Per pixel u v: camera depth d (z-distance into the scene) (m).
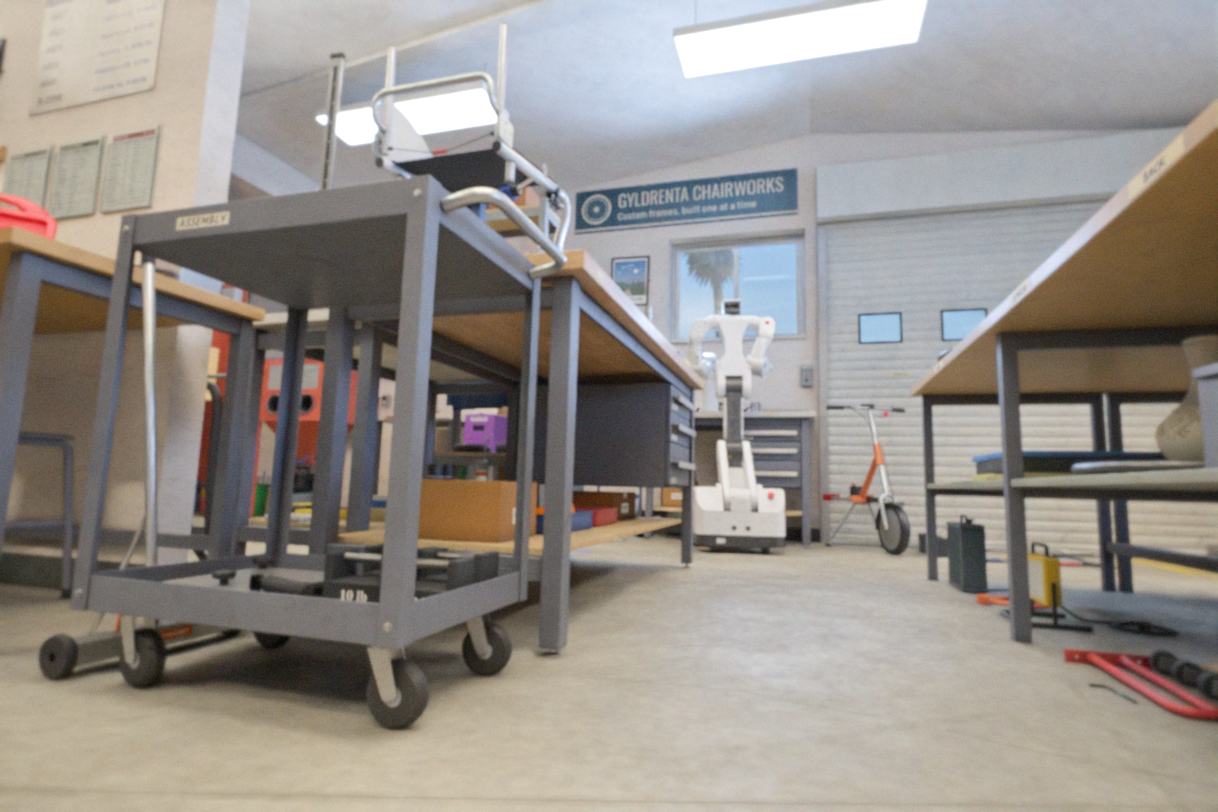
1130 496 1.593
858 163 4.808
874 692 1.206
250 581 1.093
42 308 1.793
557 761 0.867
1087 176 4.349
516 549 1.350
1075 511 4.230
